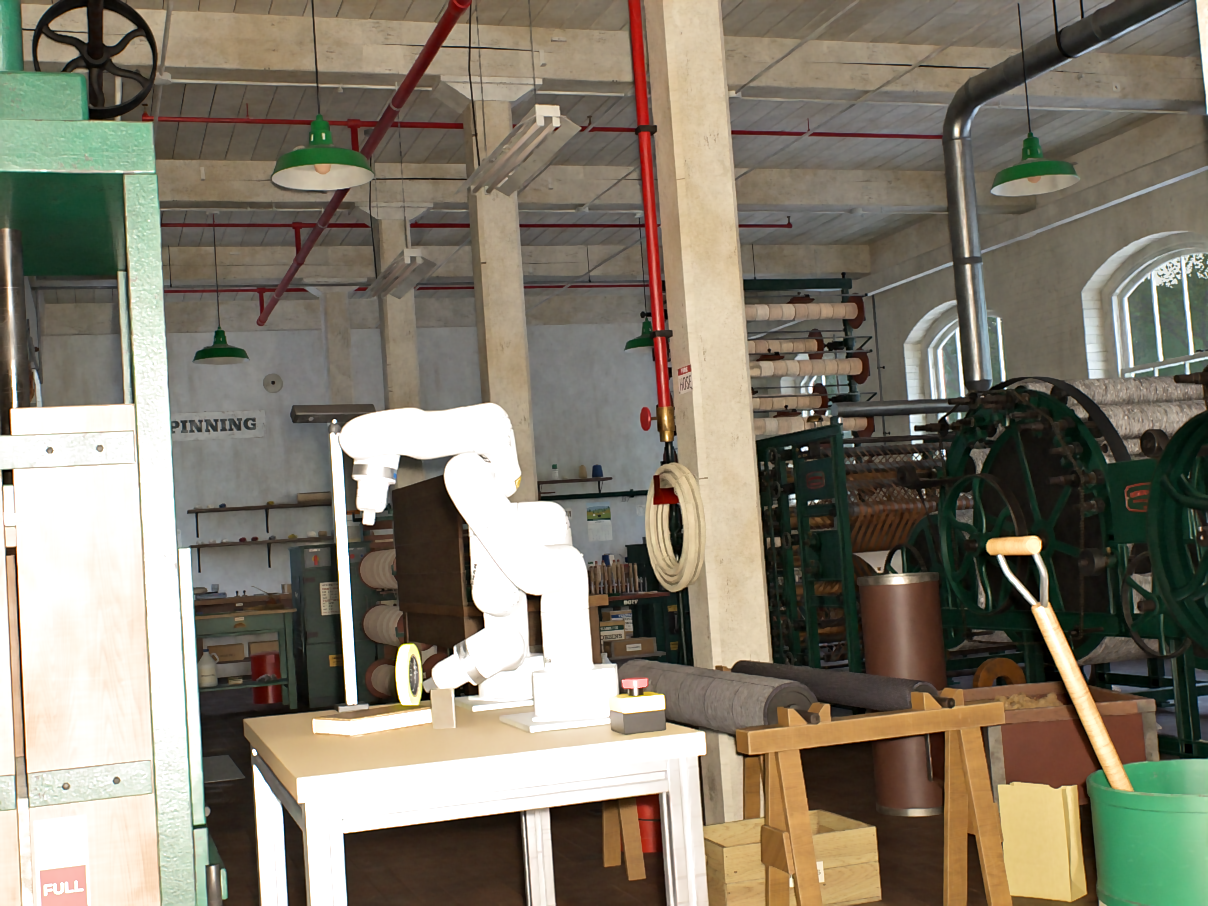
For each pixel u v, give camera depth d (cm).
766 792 391.6
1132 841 262.8
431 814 210.1
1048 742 480.3
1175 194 1152.7
